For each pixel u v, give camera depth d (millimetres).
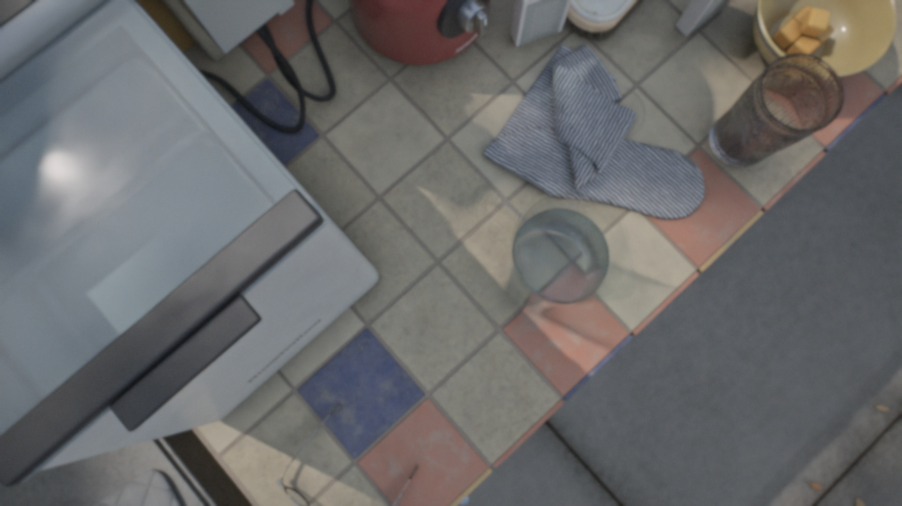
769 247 1563
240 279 343
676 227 657
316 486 615
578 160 653
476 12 594
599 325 639
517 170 658
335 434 623
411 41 632
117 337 339
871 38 648
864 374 1506
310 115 684
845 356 1514
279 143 678
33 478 625
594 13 660
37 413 331
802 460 1472
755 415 1491
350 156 675
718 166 669
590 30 674
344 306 611
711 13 676
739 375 1508
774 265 1555
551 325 640
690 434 1485
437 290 648
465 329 640
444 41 642
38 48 383
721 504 1456
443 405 627
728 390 1502
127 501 609
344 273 502
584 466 1482
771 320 1531
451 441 621
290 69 612
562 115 661
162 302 341
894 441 1478
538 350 636
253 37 701
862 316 1530
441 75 690
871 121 1620
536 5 621
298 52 698
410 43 636
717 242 654
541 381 630
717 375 1509
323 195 667
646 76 689
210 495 632
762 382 1505
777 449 1477
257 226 348
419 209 663
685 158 667
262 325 446
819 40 663
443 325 641
